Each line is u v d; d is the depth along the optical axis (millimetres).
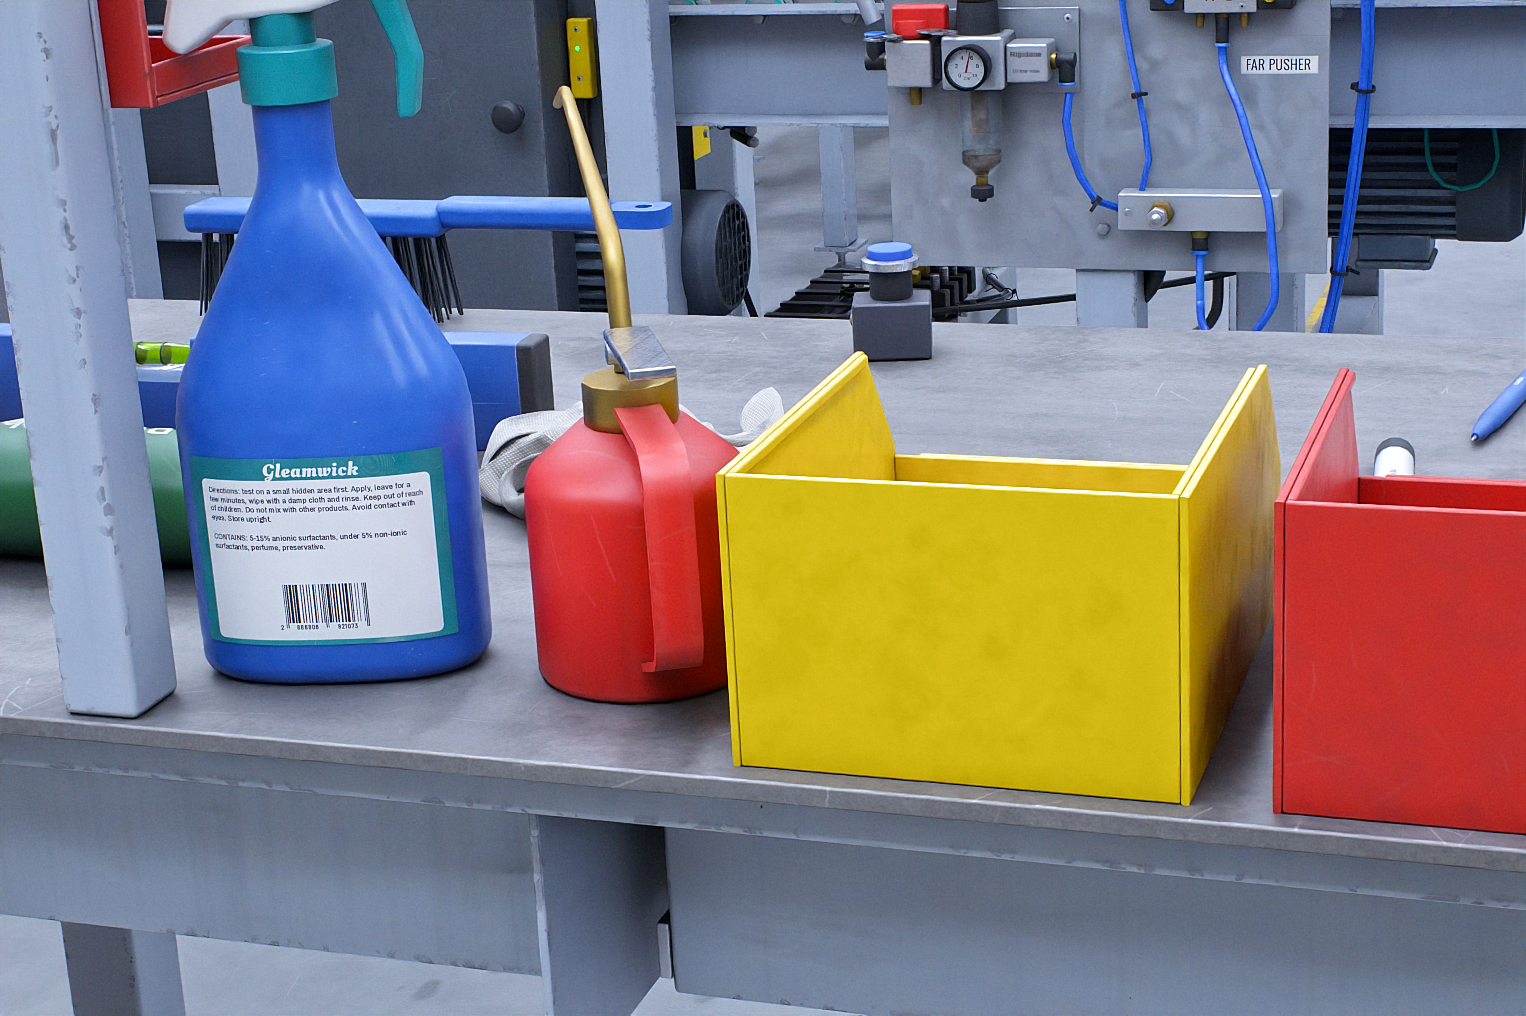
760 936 1015
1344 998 944
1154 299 5019
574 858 984
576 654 920
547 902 962
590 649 915
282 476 926
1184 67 2454
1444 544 765
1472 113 2589
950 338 1386
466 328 1465
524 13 2737
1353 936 936
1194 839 808
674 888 1021
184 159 3063
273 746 909
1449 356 1299
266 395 920
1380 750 790
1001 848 870
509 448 1153
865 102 2785
